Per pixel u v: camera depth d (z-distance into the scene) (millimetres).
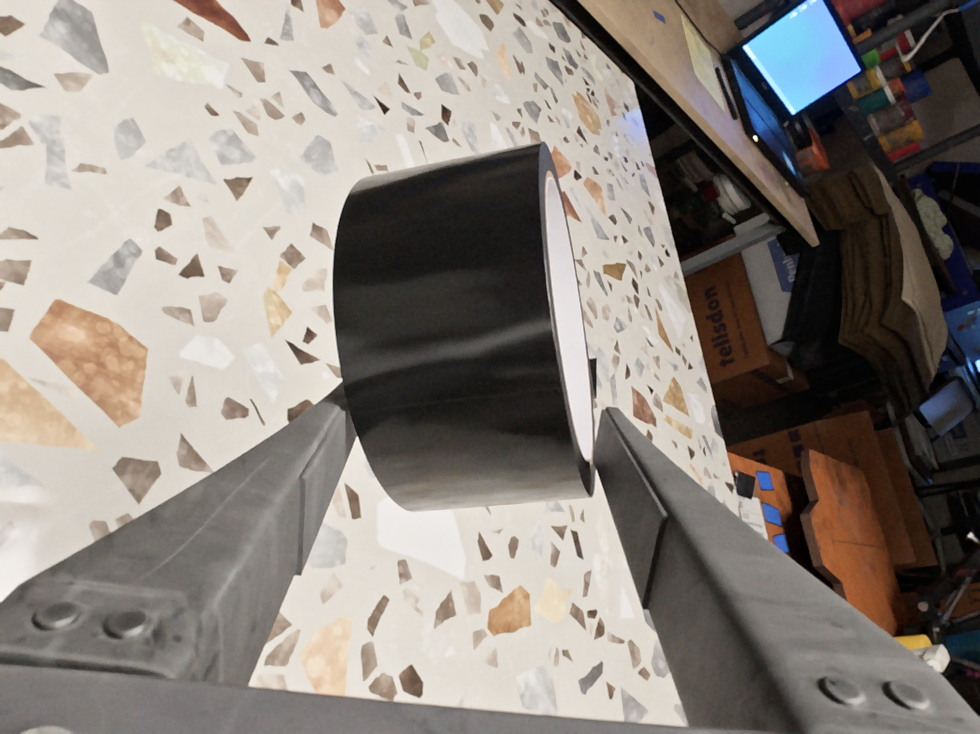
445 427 151
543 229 146
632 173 1015
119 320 361
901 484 2575
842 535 1288
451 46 735
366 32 624
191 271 404
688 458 823
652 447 151
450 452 155
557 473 157
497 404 147
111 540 90
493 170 158
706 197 2647
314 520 130
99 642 71
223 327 407
